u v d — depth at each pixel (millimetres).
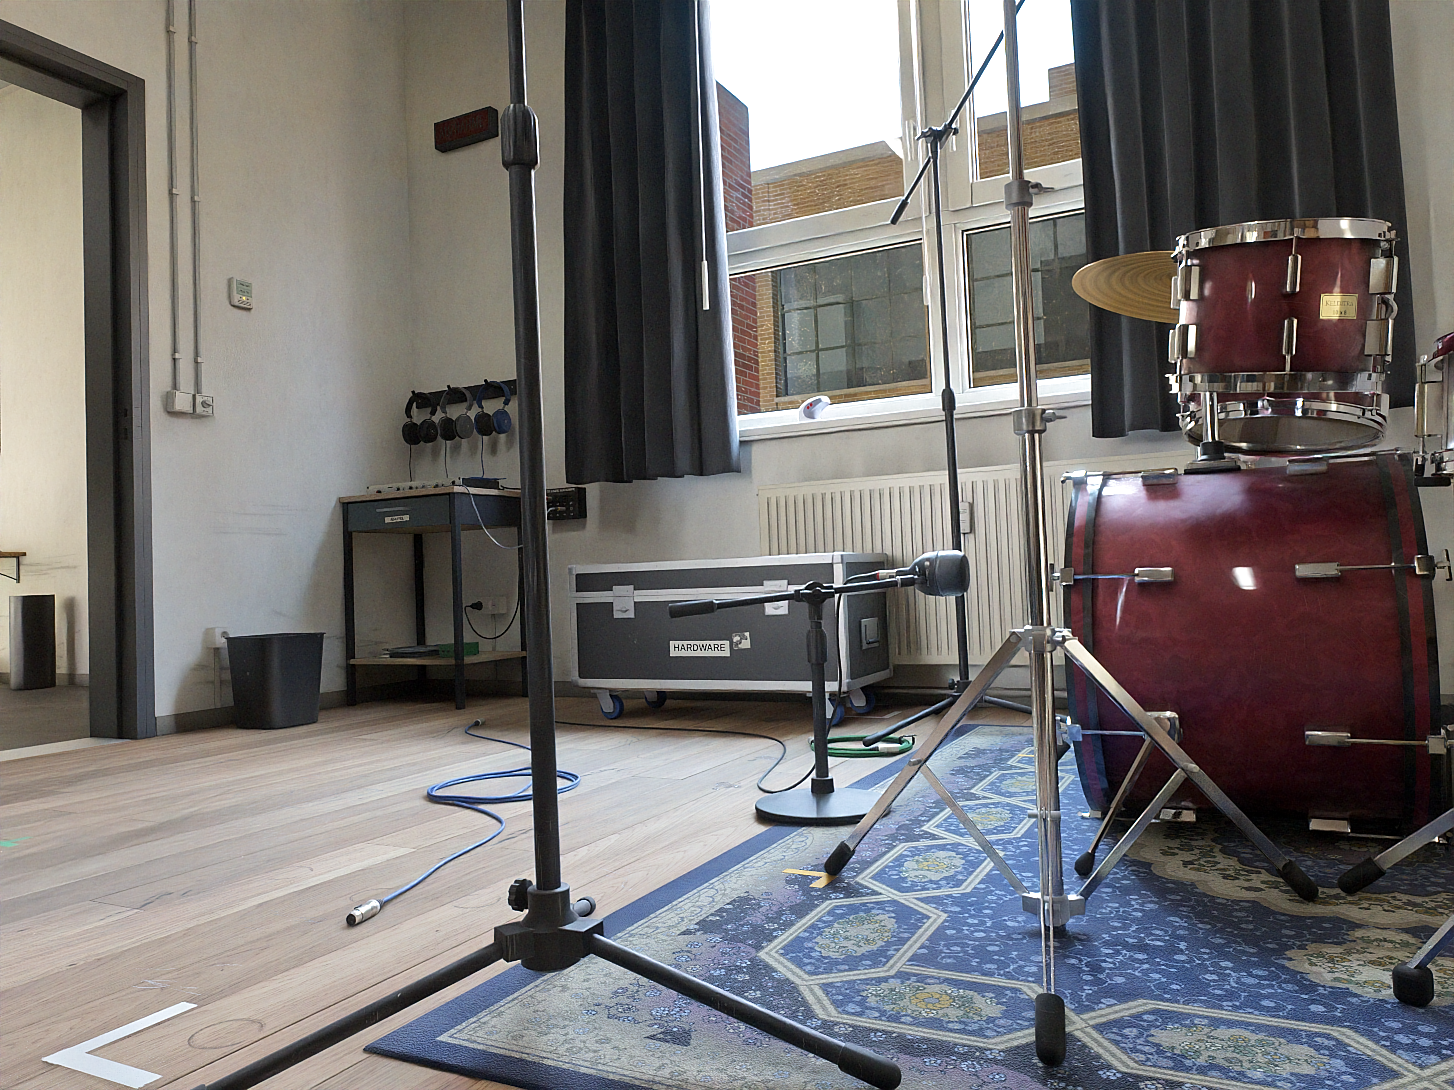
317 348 3981
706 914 1345
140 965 1253
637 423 3715
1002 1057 922
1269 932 1203
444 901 1460
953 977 1106
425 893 1502
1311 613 1421
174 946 1316
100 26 3293
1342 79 2758
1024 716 3034
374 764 2631
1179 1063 899
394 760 2681
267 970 1219
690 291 3637
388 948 1277
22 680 5308
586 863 1628
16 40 3054
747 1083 892
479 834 1847
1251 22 2850
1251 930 1212
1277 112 2839
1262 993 1036
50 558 5611
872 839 1689
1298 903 1300
